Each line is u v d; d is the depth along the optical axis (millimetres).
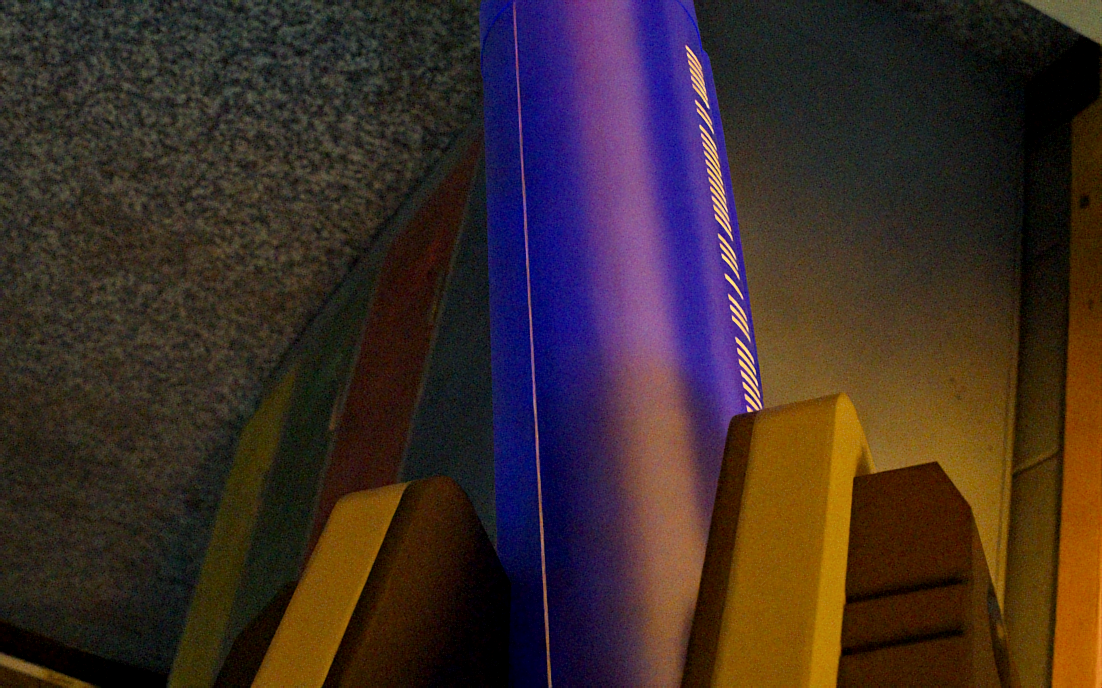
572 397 122
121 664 3976
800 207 1474
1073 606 1320
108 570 3419
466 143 1884
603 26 150
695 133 145
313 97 1926
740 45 1519
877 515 95
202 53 1890
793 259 1447
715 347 126
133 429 2798
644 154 139
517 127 146
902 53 1612
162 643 3768
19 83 1999
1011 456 1472
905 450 1420
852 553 93
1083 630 1297
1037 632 1359
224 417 2693
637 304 127
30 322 2534
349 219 2133
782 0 1567
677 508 114
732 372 126
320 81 1898
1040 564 1390
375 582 101
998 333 1522
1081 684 1274
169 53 1900
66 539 3312
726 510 94
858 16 1605
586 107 143
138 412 2737
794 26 1560
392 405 1682
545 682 108
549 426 122
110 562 3375
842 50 1576
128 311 2447
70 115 2040
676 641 107
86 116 2036
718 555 91
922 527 93
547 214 136
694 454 118
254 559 2049
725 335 128
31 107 2039
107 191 2176
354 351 1950
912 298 1491
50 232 2292
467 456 1382
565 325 127
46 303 2472
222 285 2333
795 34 1556
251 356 2497
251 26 1833
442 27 1781
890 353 1455
